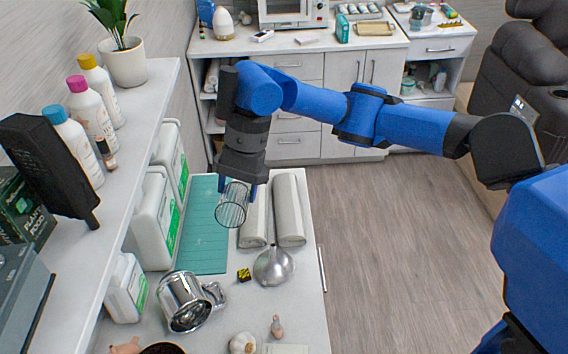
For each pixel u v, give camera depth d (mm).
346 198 2540
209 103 2723
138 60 950
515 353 808
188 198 1290
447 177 2661
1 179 546
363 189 2599
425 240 2263
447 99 2536
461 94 2877
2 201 528
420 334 1850
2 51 693
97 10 862
